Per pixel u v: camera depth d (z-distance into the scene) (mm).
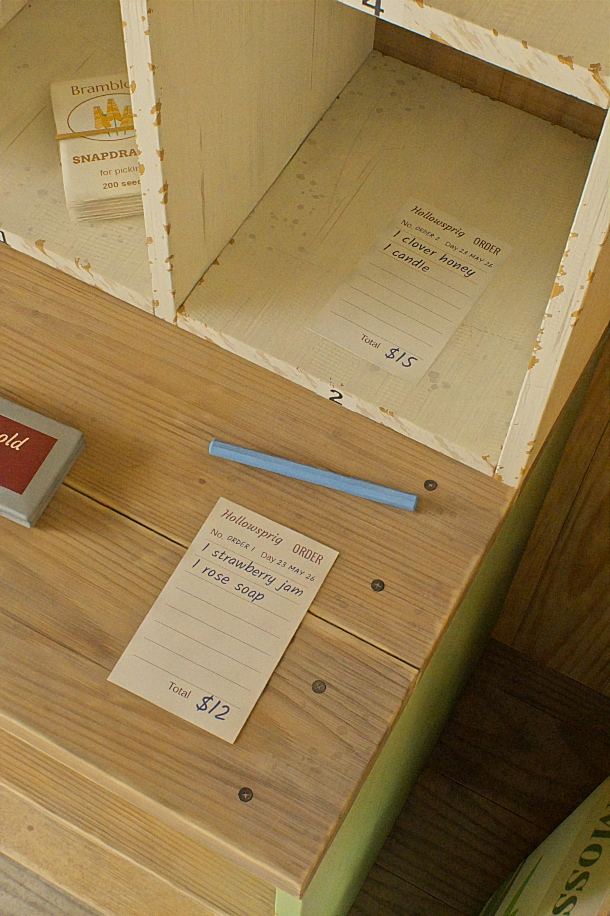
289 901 937
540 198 967
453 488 867
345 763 774
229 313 909
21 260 950
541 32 583
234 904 1123
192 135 804
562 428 1166
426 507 859
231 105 837
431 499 862
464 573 837
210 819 756
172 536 844
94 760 771
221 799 762
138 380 902
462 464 876
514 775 1692
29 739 797
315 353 894
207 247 909
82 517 849
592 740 1718
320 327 904
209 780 767
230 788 765
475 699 1741
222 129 841
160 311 918
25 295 935
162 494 859
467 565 840
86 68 1020
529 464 856
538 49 578
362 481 856
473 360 895
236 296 916
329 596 826
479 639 1520
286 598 824
